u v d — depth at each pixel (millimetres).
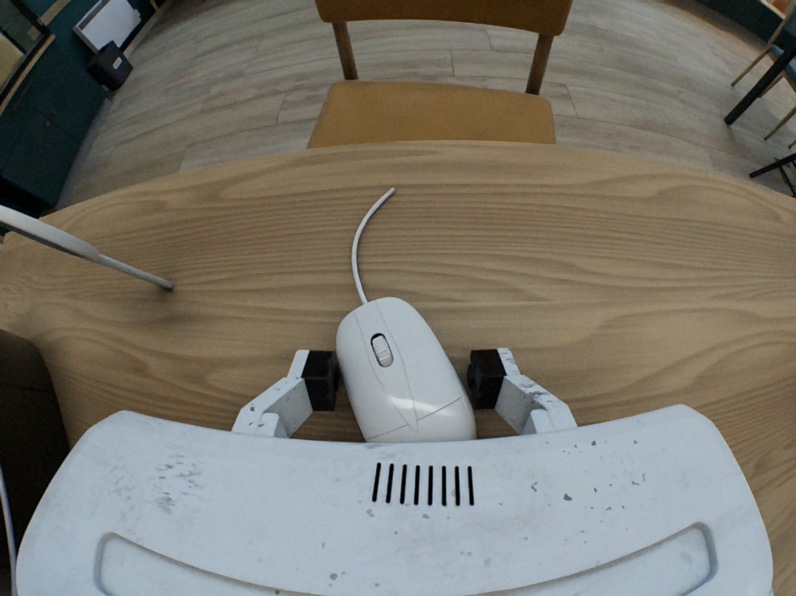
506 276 137
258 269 150
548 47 404
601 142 970
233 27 1419
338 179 158
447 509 56
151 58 1513
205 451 65
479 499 58
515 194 146
